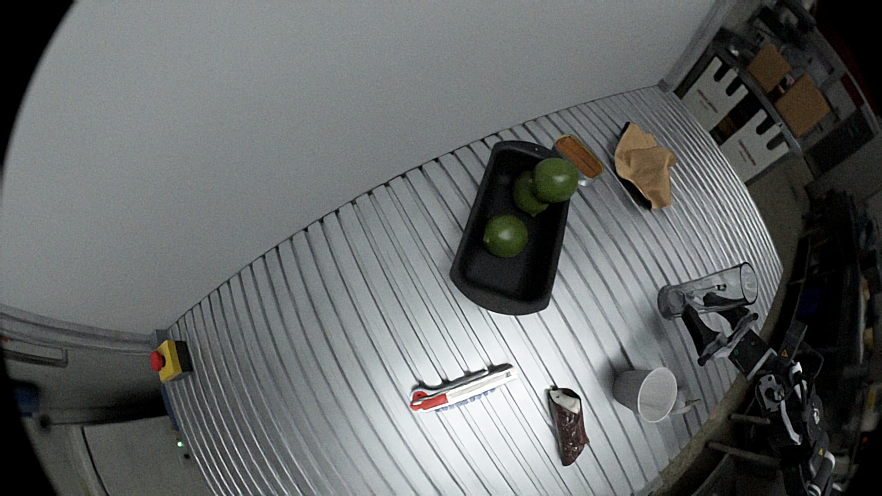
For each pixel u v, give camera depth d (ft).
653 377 0.989
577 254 1.308
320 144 0.939
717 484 1.925
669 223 1.388
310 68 0.626
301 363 1.197
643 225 1.357
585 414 1.085
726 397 3.022
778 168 4.869
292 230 1.311
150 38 0.193
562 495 0.958
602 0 0.740
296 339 1.193
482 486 0.995
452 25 0.718
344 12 0.510
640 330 1.191
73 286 0.351
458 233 1.340
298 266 1.316
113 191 0.389
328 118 0.849
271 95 0.624
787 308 3.397
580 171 1.342
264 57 0.497
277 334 1.198
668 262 1.292
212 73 0.424
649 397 0.984
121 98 0.235
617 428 1.051
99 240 0.422
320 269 1.333
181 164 0.571
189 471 2.031
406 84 0.895
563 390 1.113
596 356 1.164
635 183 1.419
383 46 0.690
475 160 1.462
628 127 1.344
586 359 1.188
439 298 1.253
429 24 0.680
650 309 1.220
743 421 2.429
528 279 1.252
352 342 1.232
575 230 1.344
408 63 0.805
